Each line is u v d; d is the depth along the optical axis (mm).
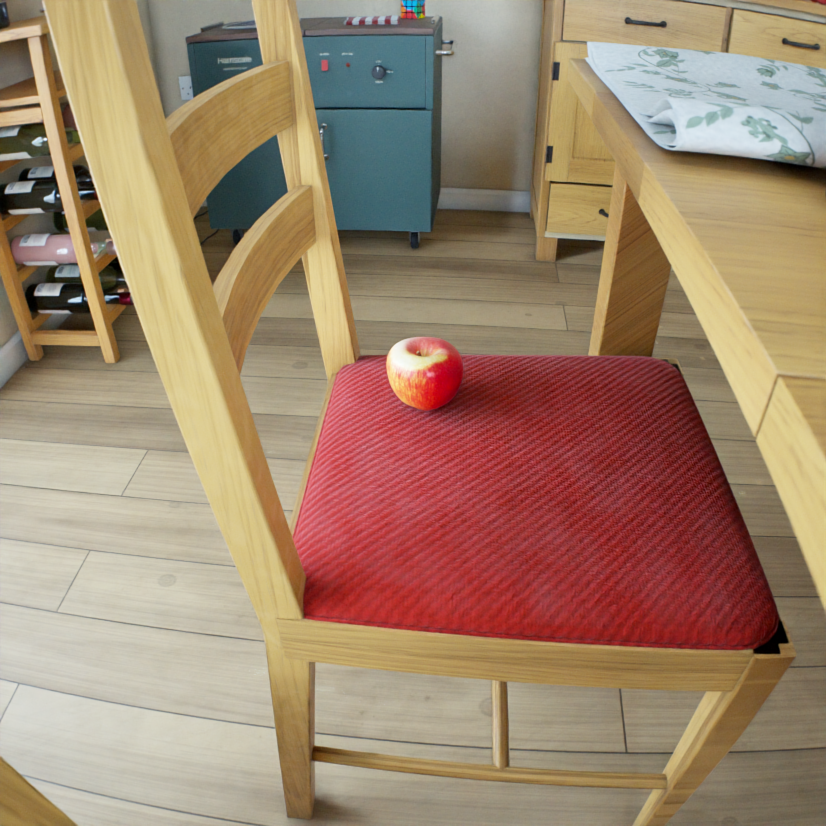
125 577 1088
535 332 1720
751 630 482
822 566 171
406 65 1741
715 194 353
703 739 558
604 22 1609
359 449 645
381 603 509
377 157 1891
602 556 536
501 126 2244
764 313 243
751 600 499
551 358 775
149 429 1407
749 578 516
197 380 380
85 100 285
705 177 378
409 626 505
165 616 1028
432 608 506
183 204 340
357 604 510
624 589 510
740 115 381
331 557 539
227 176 1960
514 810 790
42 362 1628
